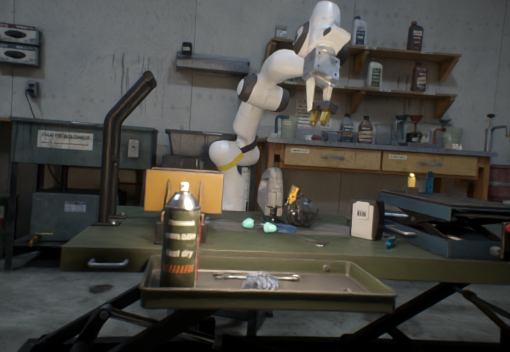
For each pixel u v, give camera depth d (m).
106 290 2.323
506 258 1.059
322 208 3.429
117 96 3.178
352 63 3.418
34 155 2.571
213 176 1.235
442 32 3.510
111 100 3.173
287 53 1.564
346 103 3.430
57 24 3.106
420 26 3.318
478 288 2.886
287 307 0.770
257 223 1.405
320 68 1.207
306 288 0.901
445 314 2.324
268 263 0.997
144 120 3.211
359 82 3.432
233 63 3.281
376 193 3.487
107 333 1.803
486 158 2.978
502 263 1.085
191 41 3.237
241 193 1.911
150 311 2.059
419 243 1.212
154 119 3.220
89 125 2.592
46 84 3.110
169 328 1.059
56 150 2.586
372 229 1.243
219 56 3.264
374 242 1.218
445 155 2.921
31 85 3.047
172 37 3.217
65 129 2.588
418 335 2.009
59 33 3.110
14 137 2.553
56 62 3.113
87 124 2.548
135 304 2.139
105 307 1.286
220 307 0.754
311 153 2.793
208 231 1.210
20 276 2.500
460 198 1.314
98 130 2.614
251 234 1.206
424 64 3.500
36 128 2.567
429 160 2.907
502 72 3.593
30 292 2.246
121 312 1.298
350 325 2.054
